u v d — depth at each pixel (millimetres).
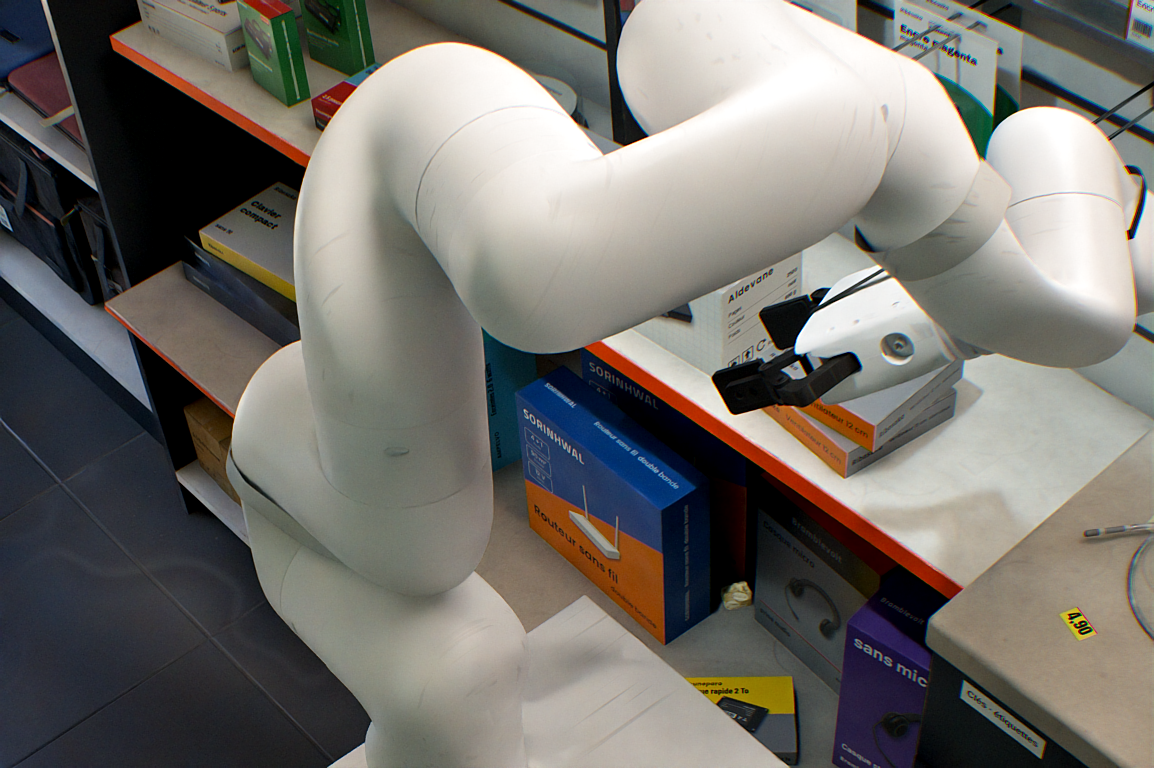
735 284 1360
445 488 805
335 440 795
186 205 2330
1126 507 1134
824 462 1348
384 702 903
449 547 833
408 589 852
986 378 1385
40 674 2417
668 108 694
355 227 745
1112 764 1005
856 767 1576
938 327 967
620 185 643
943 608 1103
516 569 1839
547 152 660
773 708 1633
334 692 2312
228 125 2294
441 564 839
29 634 2474
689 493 1599
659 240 657
